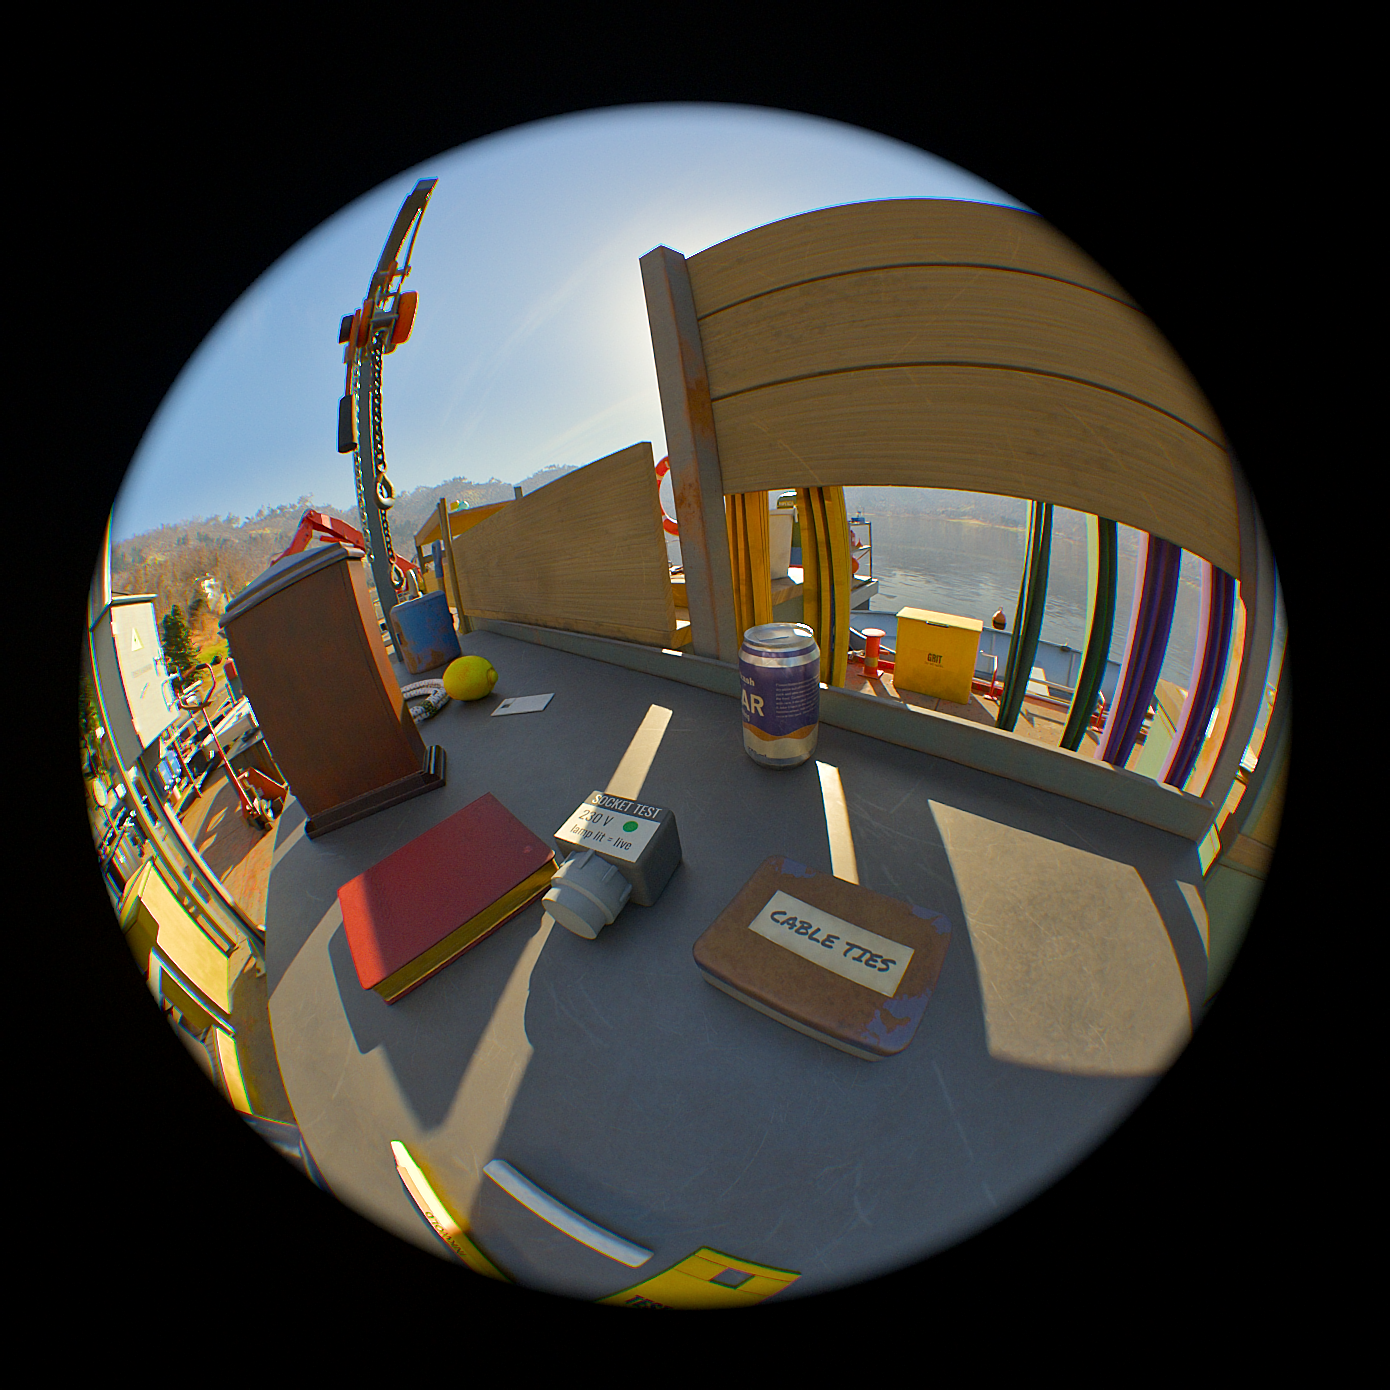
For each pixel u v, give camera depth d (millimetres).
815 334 269
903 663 2009
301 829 281
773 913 164
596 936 196
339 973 141
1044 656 2737
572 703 495
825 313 244
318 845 260
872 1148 63
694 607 531
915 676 1984
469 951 182
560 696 522
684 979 168
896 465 304
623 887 200
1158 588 156
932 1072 88
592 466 543
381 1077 84
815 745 316
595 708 473
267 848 1208
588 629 757
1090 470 152
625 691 507
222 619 154
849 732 354
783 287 247
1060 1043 60
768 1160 70
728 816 279
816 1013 114
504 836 247
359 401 558
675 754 362
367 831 285
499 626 943
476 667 524
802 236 174
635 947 188
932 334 188
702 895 218
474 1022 138
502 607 1071
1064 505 194
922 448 275
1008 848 191
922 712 294
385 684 294
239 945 562
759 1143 80
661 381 382
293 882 207
